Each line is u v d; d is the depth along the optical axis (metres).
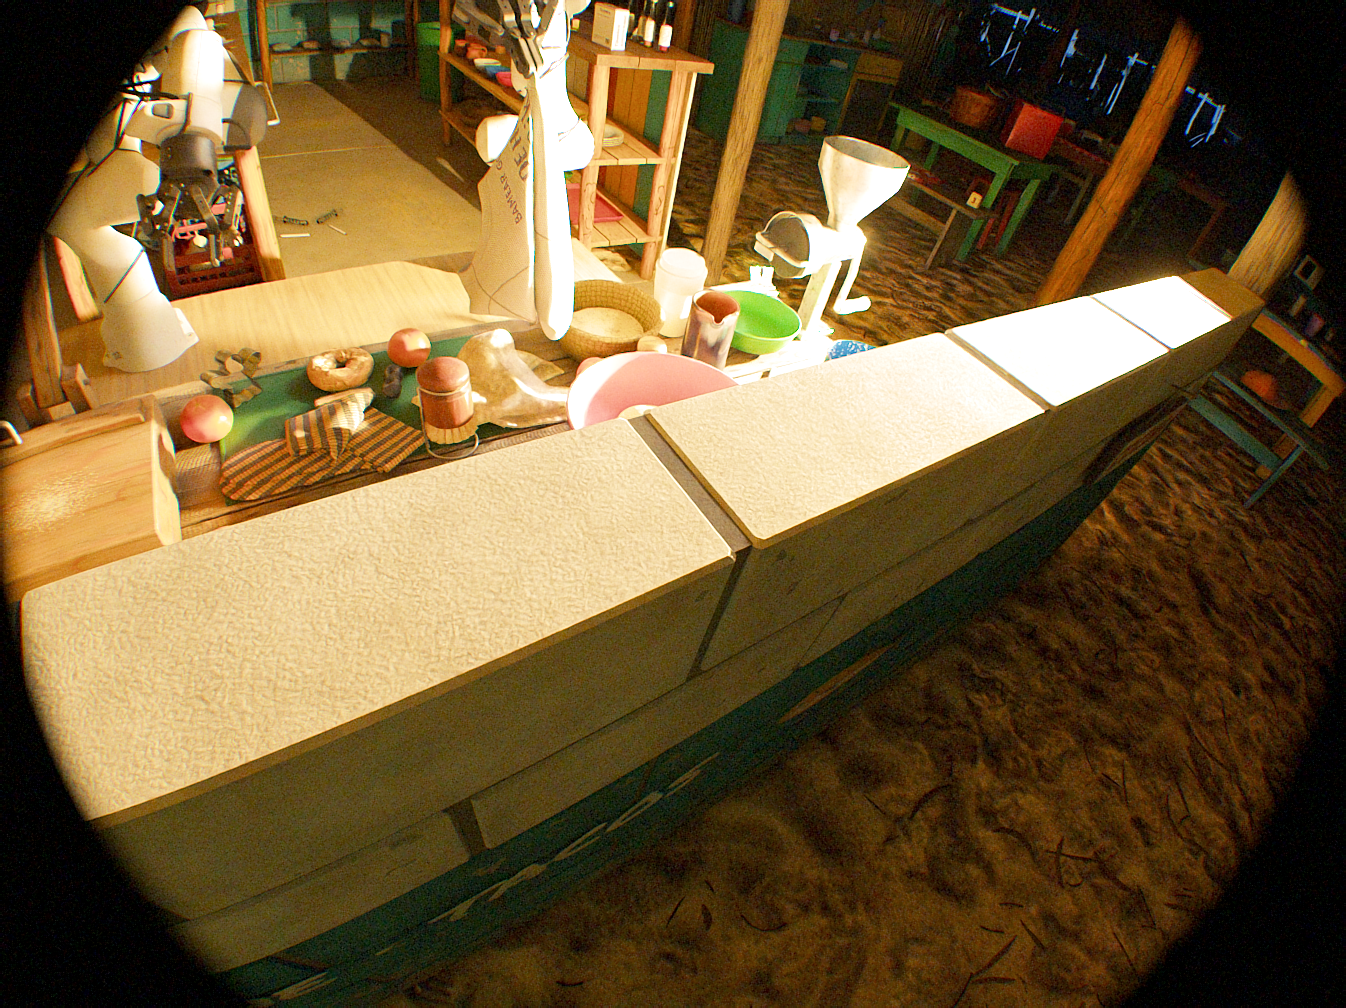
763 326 1.152
